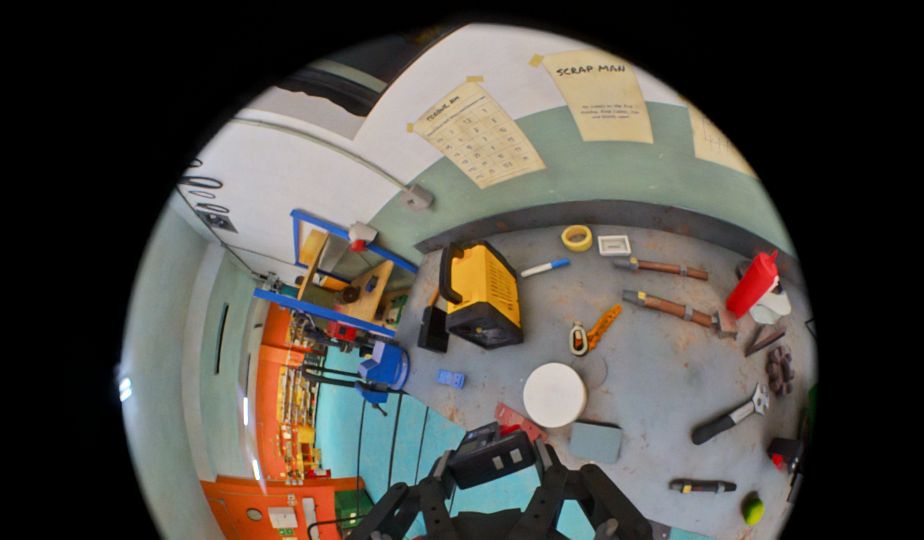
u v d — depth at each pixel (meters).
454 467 0.124
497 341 0.480
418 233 0.728
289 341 5.604
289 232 0.696
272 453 5.508
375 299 0.999
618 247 0.319
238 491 1.104
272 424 5.494
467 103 0.129
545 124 0.148
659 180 0.134
